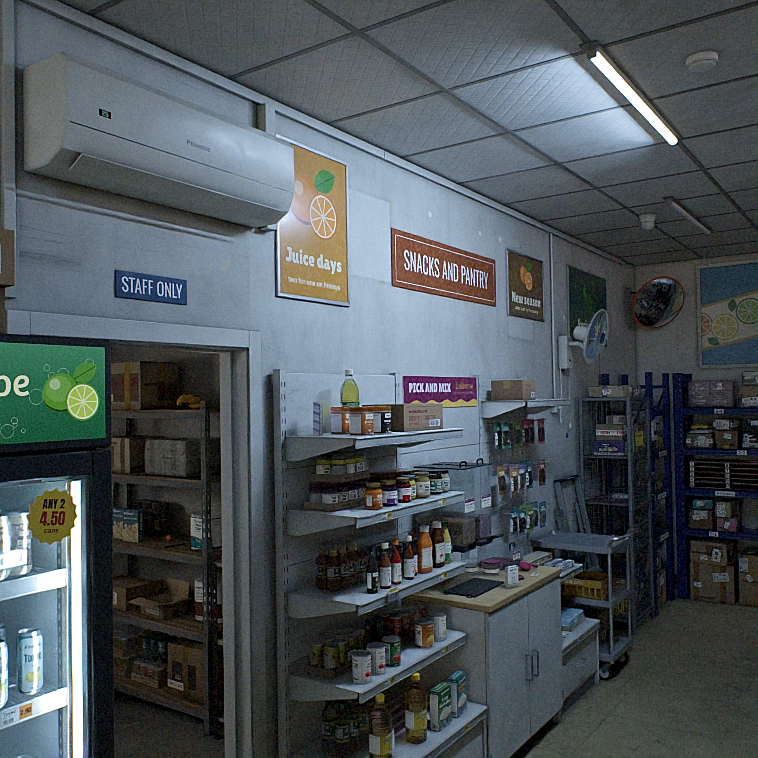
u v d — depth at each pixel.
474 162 4.030
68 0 2.333
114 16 2.438
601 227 5.664
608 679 4.802
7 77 2.188
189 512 4.856
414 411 3.324
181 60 2.720
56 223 2.326
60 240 2.336
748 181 4.486
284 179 2.868
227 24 2.501
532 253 5.358
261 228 3.051
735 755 3.794
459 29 2.564
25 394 1.496
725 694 4.559
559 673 4.172
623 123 3.485
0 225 2.181
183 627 4.263
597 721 4.214
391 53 2.726
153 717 4.369
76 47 2.399
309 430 3.207
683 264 7.142
